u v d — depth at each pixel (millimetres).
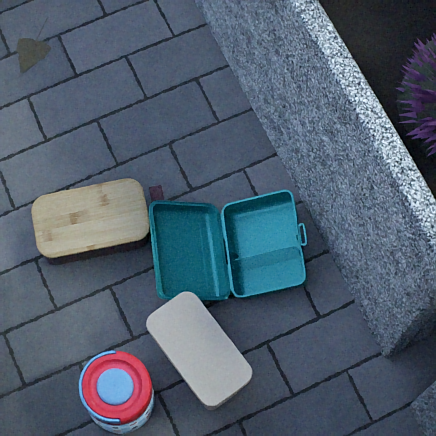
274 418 1680
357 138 1396
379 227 1462
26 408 1678
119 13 1967
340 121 1436
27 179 1833
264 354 1721
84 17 1962
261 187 1834
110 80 1910
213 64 1926
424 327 1587
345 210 1590
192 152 1857
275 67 1634
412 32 1475
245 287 1762
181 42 1943
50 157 1850
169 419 1677
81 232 1728
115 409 1565
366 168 1411
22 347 1717
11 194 1822
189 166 1847
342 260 1724
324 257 1787
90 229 1730
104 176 1837
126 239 1724
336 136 1481
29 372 1701
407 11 1488
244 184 1836
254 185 1835
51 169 1841
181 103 1894
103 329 1732
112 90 1902
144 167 1845
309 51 1437
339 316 1747
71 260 1759
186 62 1927
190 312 1614
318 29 1403
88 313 1742
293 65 1537
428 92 1357
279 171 1846
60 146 1858
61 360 1711
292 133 1700
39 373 1701
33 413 1675
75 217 1738
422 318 1484
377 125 1349
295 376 1707
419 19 1484
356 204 1523
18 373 1700
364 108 1358
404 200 1317
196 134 1871
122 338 1727
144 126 1875
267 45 1624
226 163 1850
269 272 1756
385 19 1482
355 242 1608
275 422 1677
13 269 1769
